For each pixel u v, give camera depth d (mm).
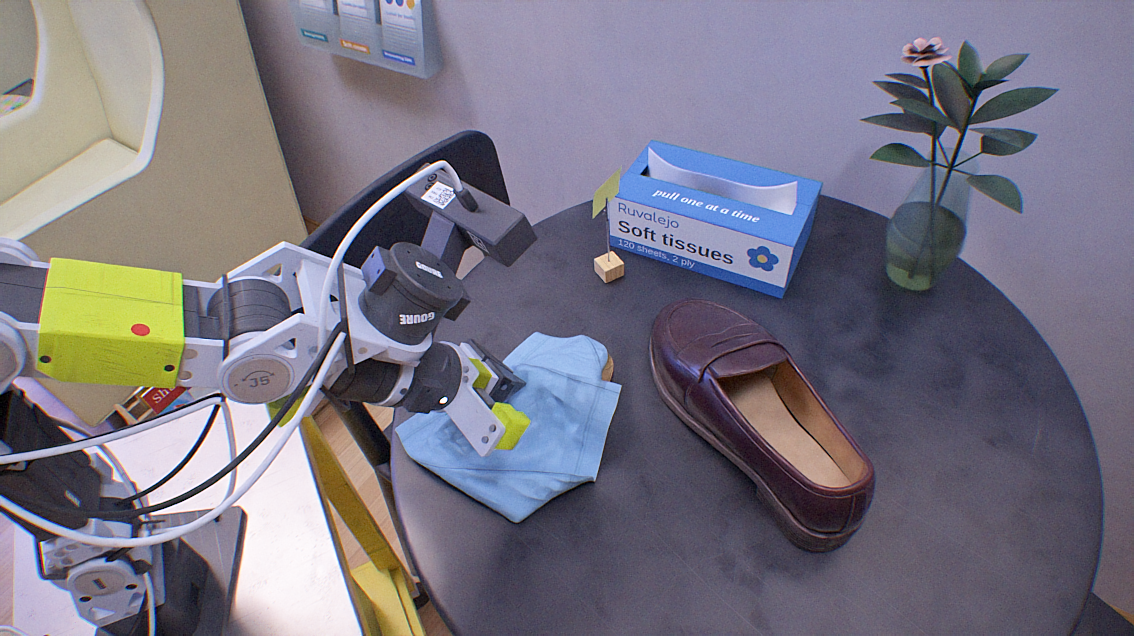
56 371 355
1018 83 671
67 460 449
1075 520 554
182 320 391
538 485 595
